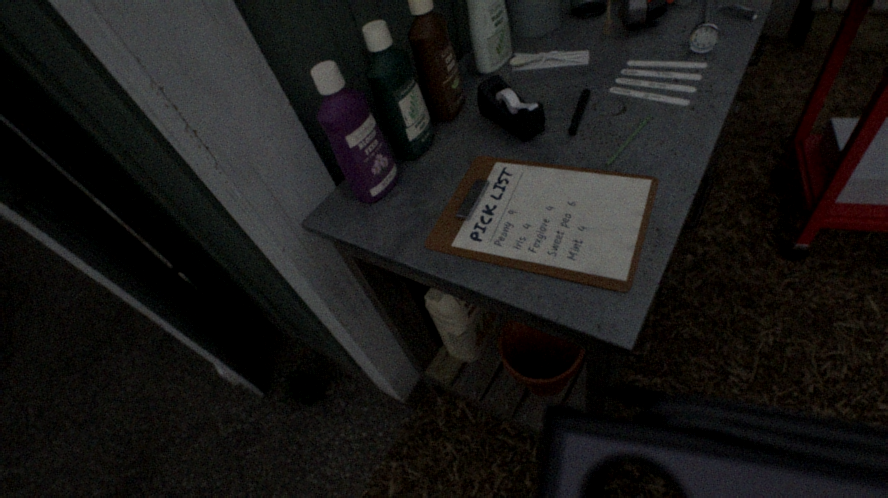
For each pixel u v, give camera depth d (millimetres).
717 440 281
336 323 1021
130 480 1525
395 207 791
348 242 764
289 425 1526
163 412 1671
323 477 1389
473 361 1301
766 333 1363
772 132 1876
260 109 691
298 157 778
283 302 1318
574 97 878
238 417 1588
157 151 784
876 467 243
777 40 2264
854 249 1469
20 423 1789
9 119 1298
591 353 664
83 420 1729
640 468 1214
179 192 995
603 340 555
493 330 1332
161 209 1253
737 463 275
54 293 2273
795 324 1360
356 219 794
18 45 786
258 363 1717
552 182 738
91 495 1522
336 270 944
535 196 726
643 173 712
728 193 1728
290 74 745
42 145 1335
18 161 1158
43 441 1708
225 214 894
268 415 1567
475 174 794
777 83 2061
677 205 657
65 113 1009
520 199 730
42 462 1649
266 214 758
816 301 1390
